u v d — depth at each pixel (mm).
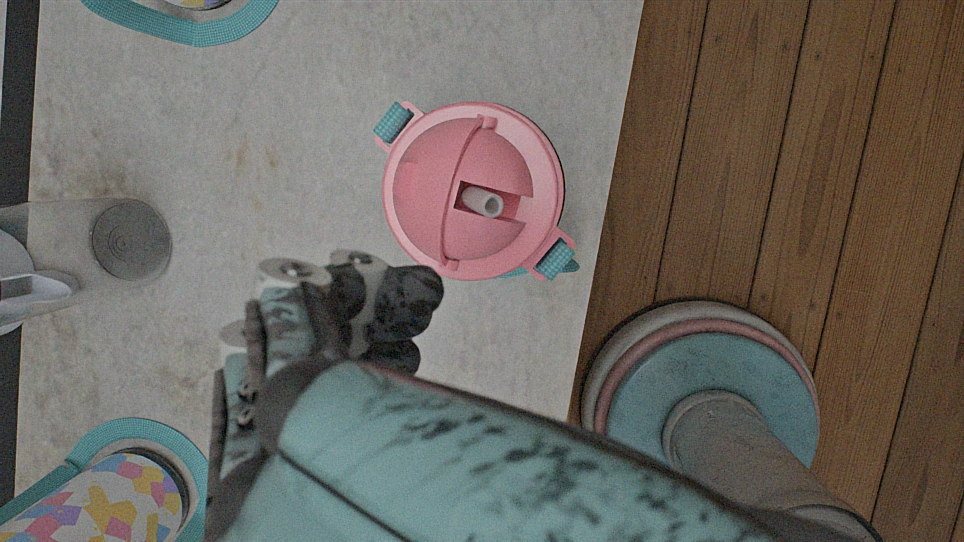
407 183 192
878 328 1123
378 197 386
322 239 392
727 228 1116
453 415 50
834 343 1132
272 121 384
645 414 1020
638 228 1127
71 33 384
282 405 55
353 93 378
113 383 416
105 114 390
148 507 381
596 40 364
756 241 1116
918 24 1046
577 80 368
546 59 367
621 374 1040
